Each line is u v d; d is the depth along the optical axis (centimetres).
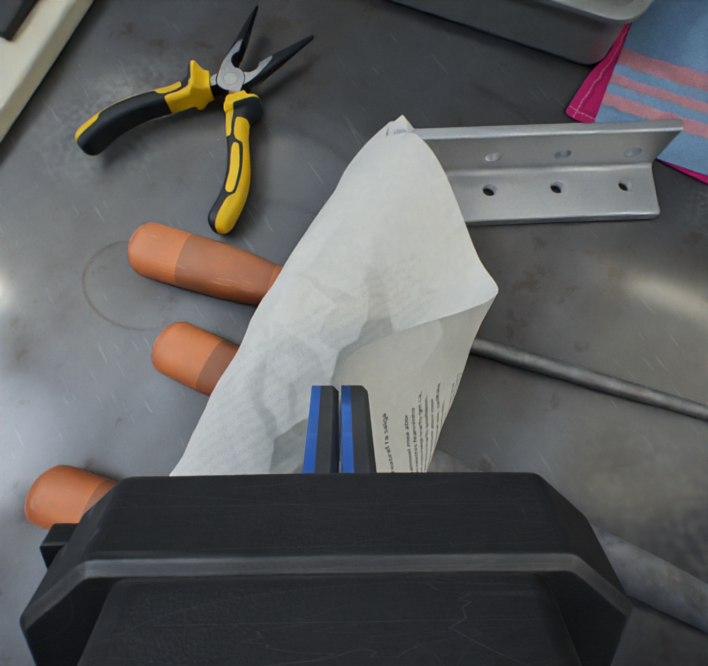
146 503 11.1
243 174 31.1
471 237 32.0
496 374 29.9
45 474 26.0
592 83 34.5
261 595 9.6
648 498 28.3
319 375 25.6
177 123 33.9
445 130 29.2
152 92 32.3
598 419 29.3
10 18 33.3
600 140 29.9
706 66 34.8
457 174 32.2
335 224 26.9
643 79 34.6
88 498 25.6
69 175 33.0
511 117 34.1
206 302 30.9
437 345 22.8
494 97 34.5
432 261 28.4
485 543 10.3
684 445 29.0
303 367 25.2
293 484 11.6
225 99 34.4
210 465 23.9
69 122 33.9
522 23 33.7
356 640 8.9
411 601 9.5
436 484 11.6
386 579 9.9
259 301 29.4
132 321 30.6
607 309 30.9
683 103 34.1
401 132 29.2
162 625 9.1
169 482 11.6
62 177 32.9
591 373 29.0
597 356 30.2
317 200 32.6
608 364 30.1
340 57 35.2
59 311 30.8
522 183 32.1
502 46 35.5
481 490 11.5
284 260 31.6
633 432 29.1
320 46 35.5
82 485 25.9
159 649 8.7
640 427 29.2
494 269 31.5
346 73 34.9
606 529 27.9
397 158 28.2
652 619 26.8
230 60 33.2
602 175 32.2
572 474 28.5
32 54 33.5
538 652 8.7
